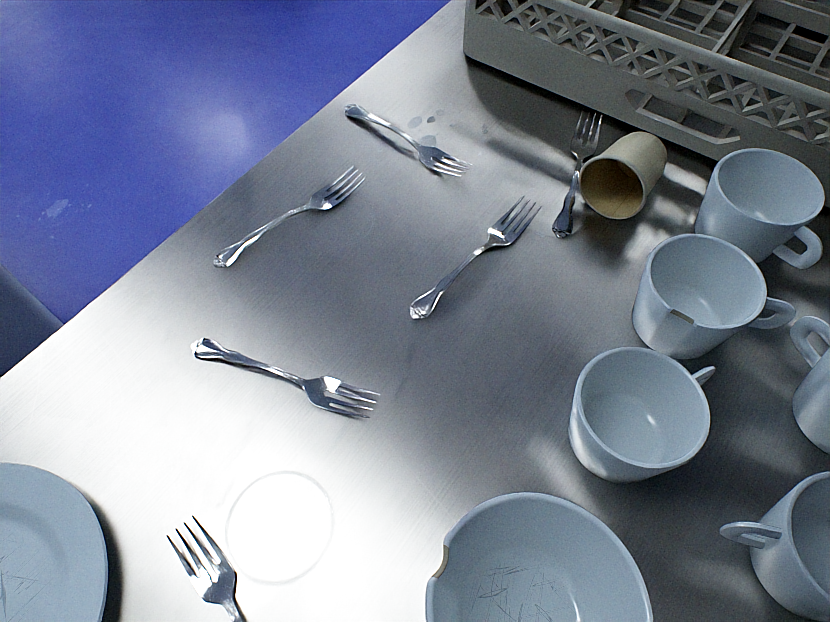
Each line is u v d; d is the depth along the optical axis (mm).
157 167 1835
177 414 442
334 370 458
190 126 1930
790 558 327
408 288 497
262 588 378
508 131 593
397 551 388
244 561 387
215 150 1868
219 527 398
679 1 669
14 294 1243
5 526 395
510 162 571
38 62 2126
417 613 369
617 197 541
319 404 441
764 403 436
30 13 2288
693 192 545
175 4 2297
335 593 376
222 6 2283
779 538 338
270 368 447
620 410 429
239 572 383
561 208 539
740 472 410
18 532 392
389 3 2268
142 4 2303
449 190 553
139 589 379
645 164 494
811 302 480
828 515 381
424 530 394
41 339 1359
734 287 446
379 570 382
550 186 553
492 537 363
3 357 1300
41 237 1698
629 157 491
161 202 1758
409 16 2221
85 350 472
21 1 2333
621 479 391
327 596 375
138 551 392
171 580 382
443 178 561
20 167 1848
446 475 413
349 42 2146
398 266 509
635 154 495
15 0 2337
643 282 431
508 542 373
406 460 420
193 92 2019
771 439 422
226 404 445
